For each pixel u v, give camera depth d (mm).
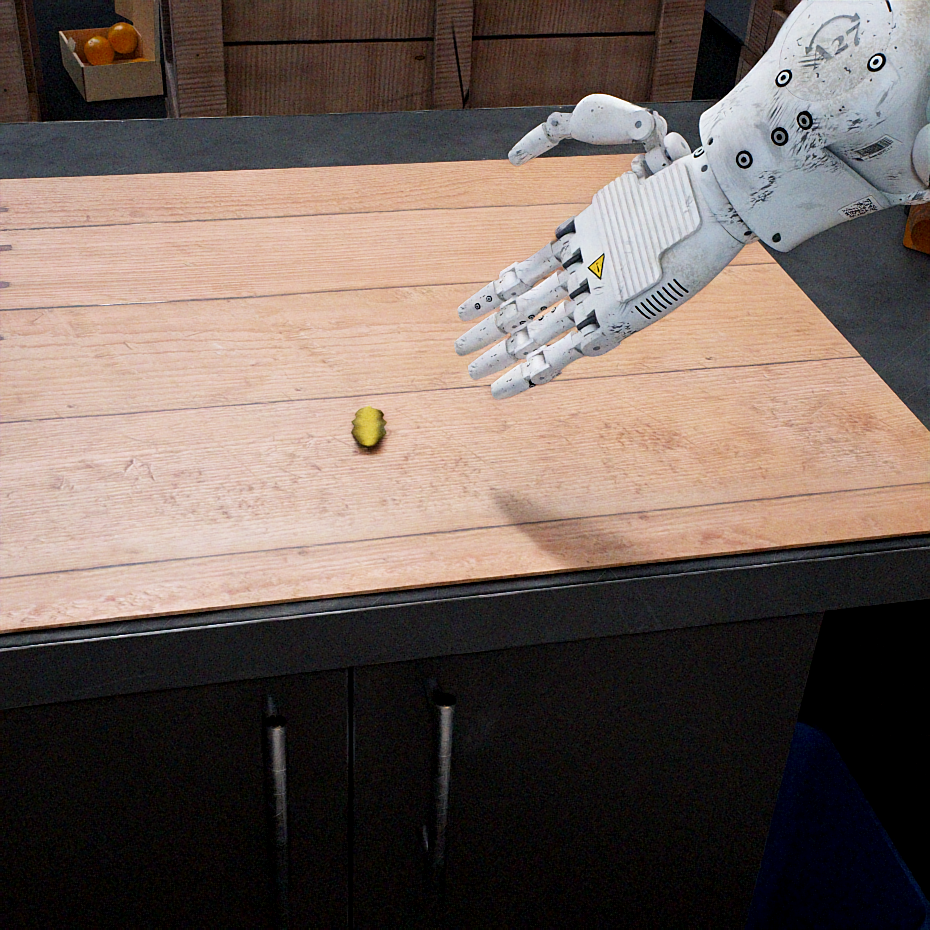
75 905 832
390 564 734
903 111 598
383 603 713
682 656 827
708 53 4334
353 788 829
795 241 670
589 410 871
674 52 2094
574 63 2087
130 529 749
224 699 764
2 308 942
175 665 701
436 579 726
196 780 795
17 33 1791
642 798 894
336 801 831
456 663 788
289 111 2027
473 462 817
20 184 1109
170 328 931
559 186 1160
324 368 898
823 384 911
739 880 968
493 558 743
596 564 743
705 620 767
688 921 983
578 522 773
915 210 1080
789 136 618
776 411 881
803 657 851
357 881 878
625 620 754
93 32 3945
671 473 818
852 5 603
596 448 836
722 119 645
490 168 1184
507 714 822
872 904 1379
